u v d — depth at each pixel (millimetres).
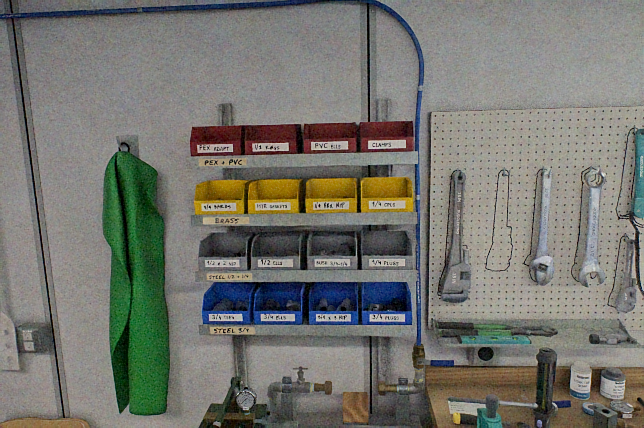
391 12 1561
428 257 1729
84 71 1704
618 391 1659
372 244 1700
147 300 1705
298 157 1502
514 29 1580
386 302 1734
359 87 1647
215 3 1632
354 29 1615
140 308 1694
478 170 1642
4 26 1696
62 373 1918
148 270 1707
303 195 1700
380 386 1709
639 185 1563
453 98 1631
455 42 1600
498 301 1717
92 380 1918
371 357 1815
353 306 1745
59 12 1635
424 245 1727
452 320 1740
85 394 1931
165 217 1777
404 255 1699
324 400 1861
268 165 1513
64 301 1866
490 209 1662
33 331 1830
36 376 1932
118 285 1710
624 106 1573
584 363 1689
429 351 1796
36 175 1781
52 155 1766
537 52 1587
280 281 1577
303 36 1631
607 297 1687
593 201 1589
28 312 1885
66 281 1850
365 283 1727
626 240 1635
